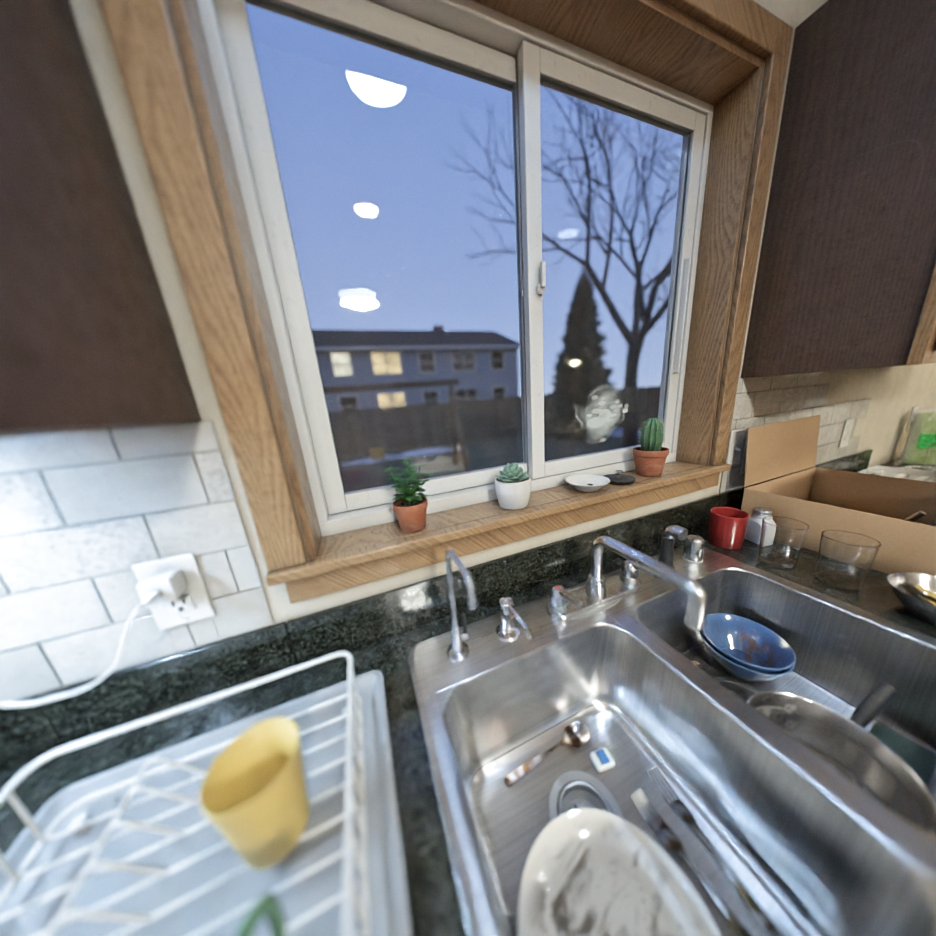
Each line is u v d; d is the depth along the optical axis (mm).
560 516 691
